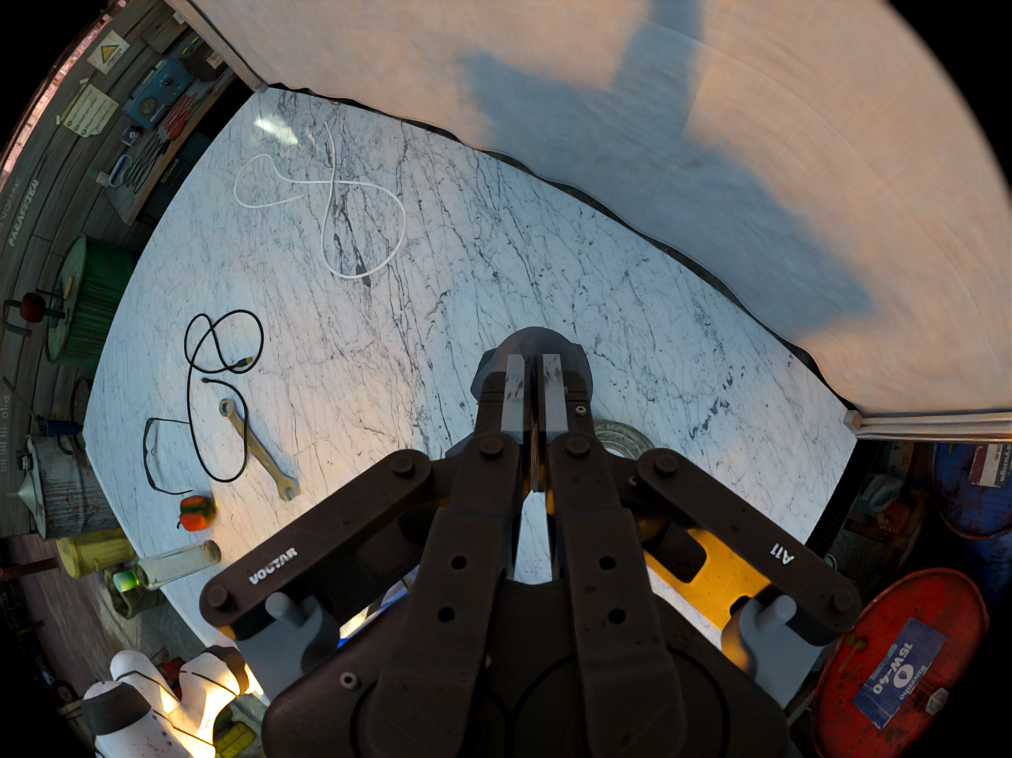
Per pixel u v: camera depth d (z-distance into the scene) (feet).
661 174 1.367
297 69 1.957
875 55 0.277
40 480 2.600
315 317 2.093
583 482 0.240
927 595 1.294
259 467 2.075
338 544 0.207
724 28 0.565
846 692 1.493
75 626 6.195
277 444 2.067
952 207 0.373
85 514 3.528
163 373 2.265
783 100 0.670
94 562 4.057
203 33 1.414
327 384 2.049
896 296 0.861
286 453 2.055
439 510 0.211
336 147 2.196
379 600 1.739
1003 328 0.364
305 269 2.131
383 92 1.893
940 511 1.584
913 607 1.387
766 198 1.089
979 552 0.969
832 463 1.656
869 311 1.058
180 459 2.181
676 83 0.875
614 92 1.093
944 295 0.622
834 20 0.293
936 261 0.571
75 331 2.663
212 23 1.415
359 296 2.065
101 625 5.747
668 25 0.666
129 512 2.264
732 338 1.800
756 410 1.755
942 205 0.406
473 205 2.025
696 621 1.698
